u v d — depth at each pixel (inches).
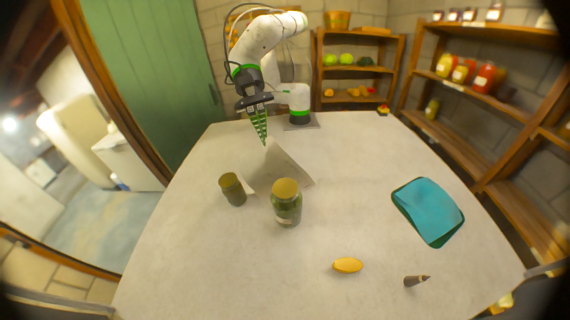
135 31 22.04
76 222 48.71
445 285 9.19
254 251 16.31
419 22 23.82
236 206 21.07
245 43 14.87
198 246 16.95
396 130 32.57
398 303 9.65
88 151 48.24
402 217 16.67
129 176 55.46
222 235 18.12
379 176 22.66
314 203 20.65
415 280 9.66
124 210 55.97
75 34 13.18
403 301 9.64
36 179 68.36
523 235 8.20
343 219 18.18
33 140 69.45
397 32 43.13
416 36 26.54
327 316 10.31
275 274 14.12
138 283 12.47
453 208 14.43
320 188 22.51
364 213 18.29
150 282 12.83
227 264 15.19
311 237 16.99
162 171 43.15
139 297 11.19
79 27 12.91
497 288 6.22
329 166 25.85
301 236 17.25
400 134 31.12
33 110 66.89
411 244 13.78
